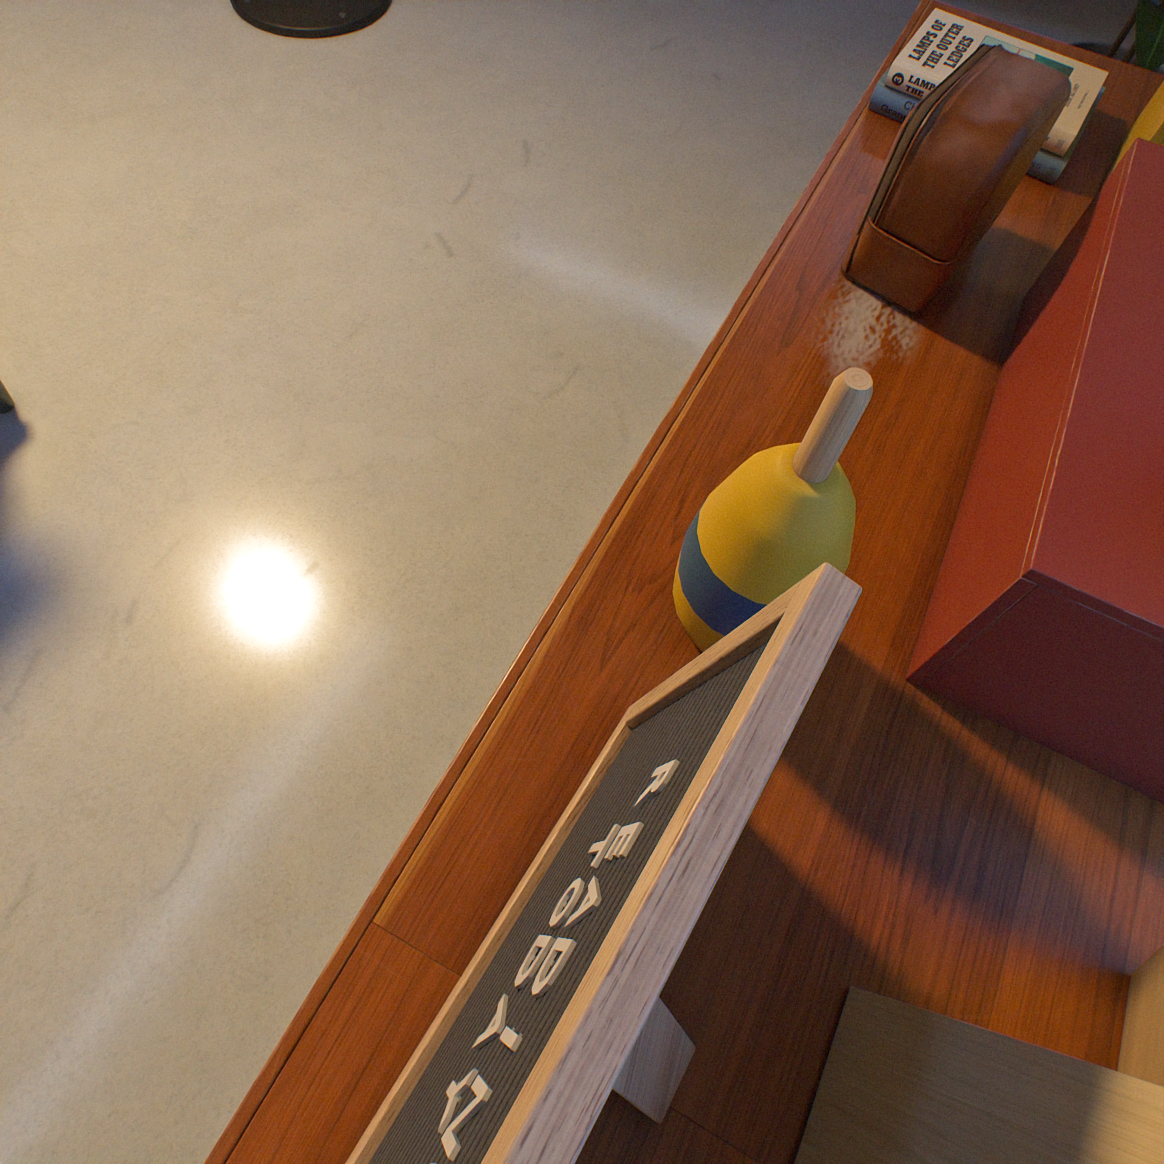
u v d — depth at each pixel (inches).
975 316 35.02
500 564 52.20
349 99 74.74
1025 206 39.01
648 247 67.63
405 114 74.20
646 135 75.11
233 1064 38.35
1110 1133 15.78
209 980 39.94
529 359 60.73
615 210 69.63
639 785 18.38
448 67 78.25
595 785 23.19
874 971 22.22
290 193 67.93
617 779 21.21
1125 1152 15.45
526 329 62.18
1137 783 24.87
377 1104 20.02
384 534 52.68
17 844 42.32
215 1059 38.40
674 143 74.81
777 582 20.59
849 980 22.07
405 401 58.03
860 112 41.87
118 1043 38.45
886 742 25.41
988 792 24.86
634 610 27.03
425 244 66.00
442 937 21.91
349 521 52.97
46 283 61.25
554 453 56.70
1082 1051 21.63
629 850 15.41
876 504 29.79
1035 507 21.62
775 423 31.31
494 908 22.35
